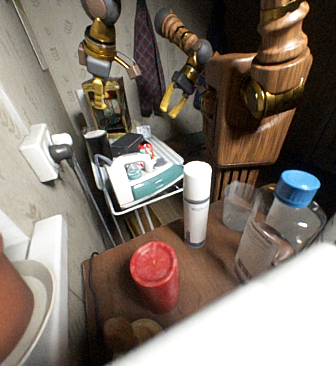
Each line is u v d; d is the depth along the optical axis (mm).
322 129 1865
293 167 2089
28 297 157
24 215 244
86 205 749
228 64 461
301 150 2137
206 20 1479
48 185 380
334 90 1684
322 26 1615
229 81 481
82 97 910
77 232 471
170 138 1937
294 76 347
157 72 1409
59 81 1246
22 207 246
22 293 148
